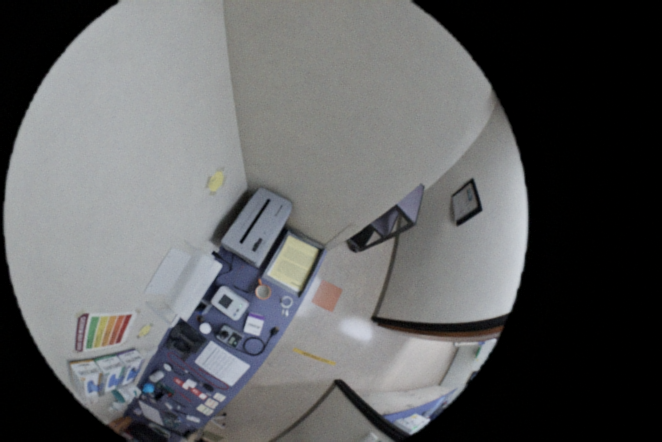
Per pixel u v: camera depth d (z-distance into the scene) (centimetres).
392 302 130.8
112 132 16.5
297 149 45.8
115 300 29.6
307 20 12.7
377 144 29.4
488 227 33.7
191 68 21.9
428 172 24.5
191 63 20.9
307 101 30.6
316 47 17.9
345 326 149.0
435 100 11.8
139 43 8.7
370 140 29.9
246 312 83.2
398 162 29.1
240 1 10.4
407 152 25.4
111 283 27.6
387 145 27.9
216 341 74.9
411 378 87.4
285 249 97.9
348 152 36.5
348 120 29.2
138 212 30.9
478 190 49.7
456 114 9.7
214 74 27.9
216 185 57.5
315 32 14.8
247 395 111.9
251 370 67.4
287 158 51.4
